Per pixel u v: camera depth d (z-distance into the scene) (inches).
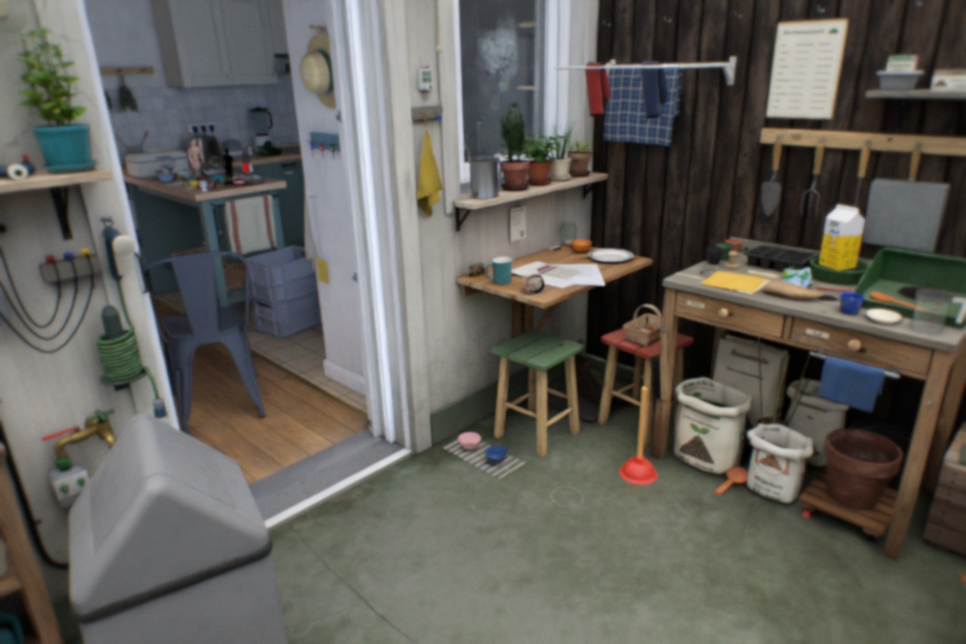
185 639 54.11
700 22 106.88
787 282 89.48
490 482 104.46
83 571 49.61
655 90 103.63
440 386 113.31
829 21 93.56
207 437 119.17
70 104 60.86
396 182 95.74
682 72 108.28
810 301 88.39
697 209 115.97
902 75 85.92
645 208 123.38
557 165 117.52
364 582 84.76
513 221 115.86
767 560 86.91
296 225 226.23
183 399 119.26
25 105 60.00
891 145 92.09
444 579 84.95
